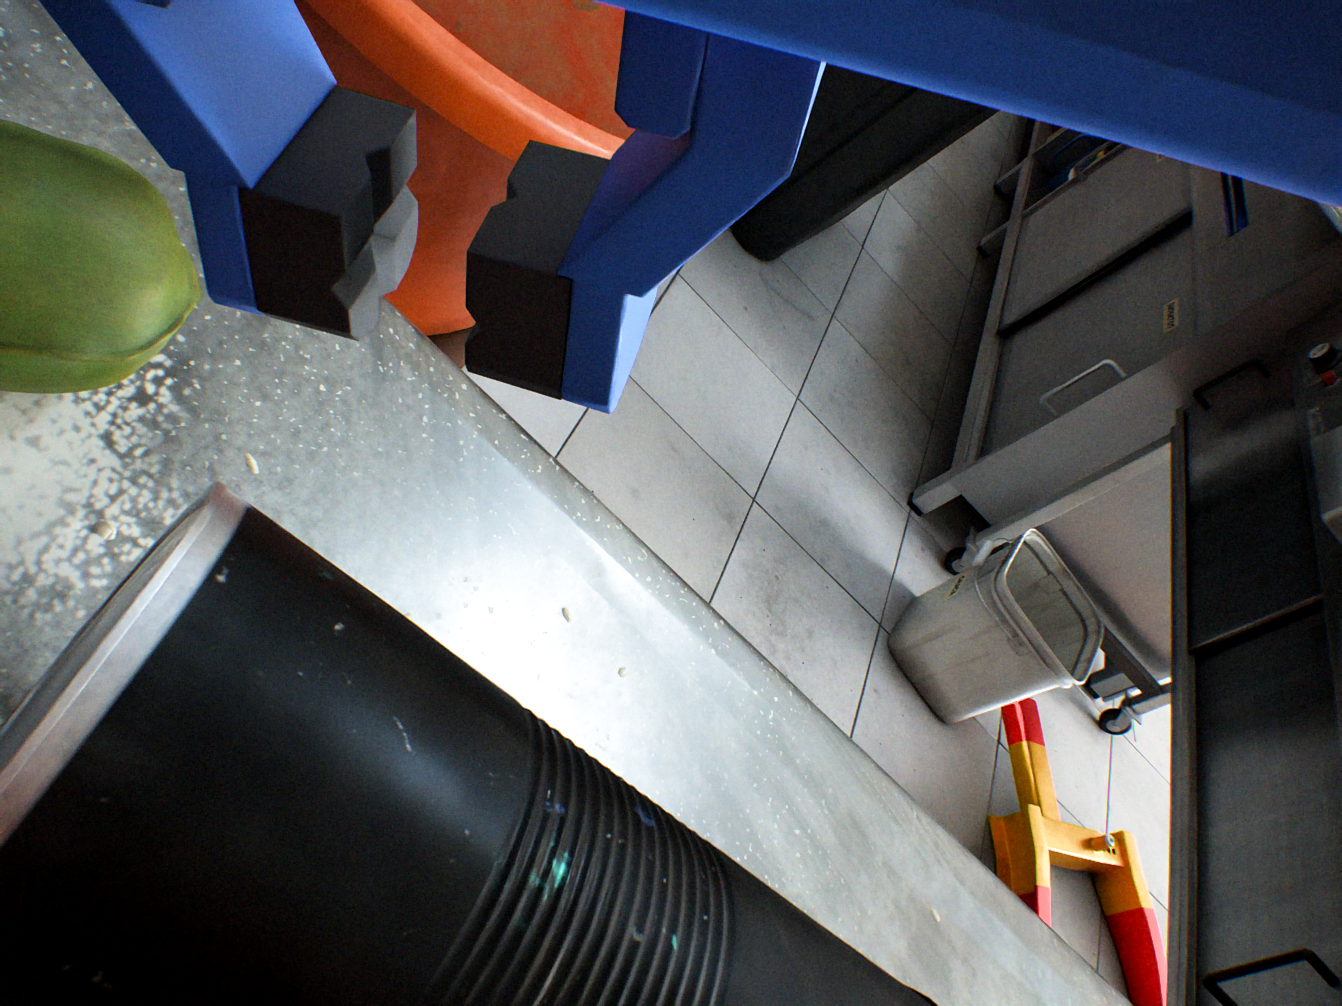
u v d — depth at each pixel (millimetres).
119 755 178
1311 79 68
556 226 110
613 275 103
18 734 226
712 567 1911
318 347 366
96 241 261
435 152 834
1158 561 2306
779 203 2331
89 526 293
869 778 447
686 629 416
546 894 211
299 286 114
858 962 270
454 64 745
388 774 201
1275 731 1425
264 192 107
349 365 371
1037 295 2713
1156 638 2414
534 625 374
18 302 253
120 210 267
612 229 99
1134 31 69
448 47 745
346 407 363
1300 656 1481
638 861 230
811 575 2081
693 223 97
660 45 85
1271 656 1519
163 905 180
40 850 174
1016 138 3936
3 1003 185
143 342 277
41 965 179
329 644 206
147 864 179
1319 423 1716
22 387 272
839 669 2013
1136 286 2429
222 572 199
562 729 363
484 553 373
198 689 186
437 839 202
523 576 380
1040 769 2158
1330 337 1848
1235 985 1214
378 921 193
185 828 181
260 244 111
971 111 2079
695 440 2033
